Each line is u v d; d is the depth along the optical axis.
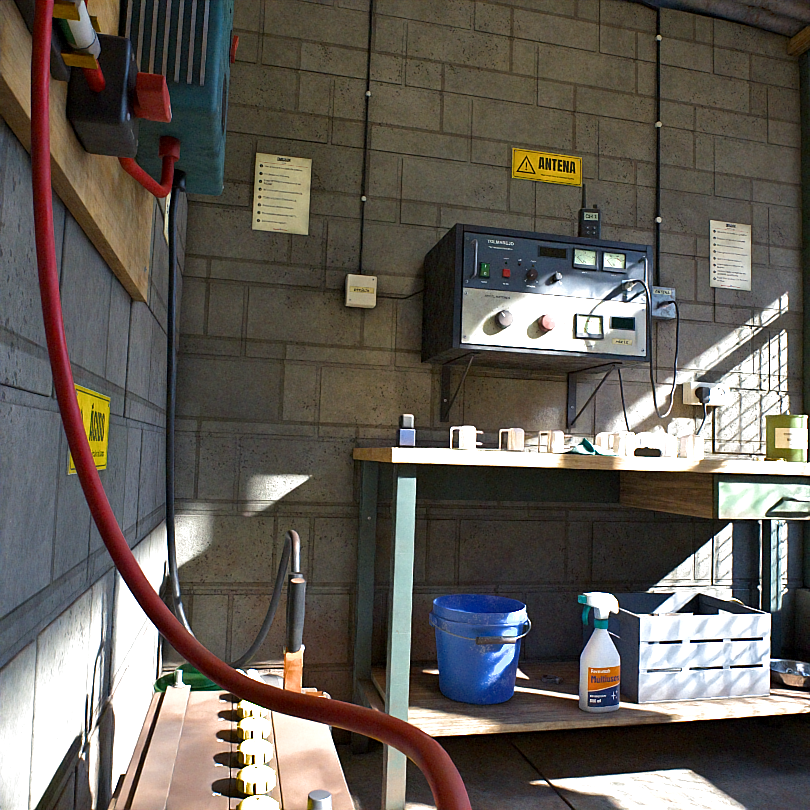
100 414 0.832
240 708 0.689
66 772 0.749
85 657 0.827
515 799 1.585
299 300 1.893
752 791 1.651
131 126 0.591
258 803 0.496
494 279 1.695
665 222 2.156
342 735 1.854
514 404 2.013
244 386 1.850
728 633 1.695
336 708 0.284
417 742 0.237
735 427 2.167
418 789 1.619
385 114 1.978
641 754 1.852
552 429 2.034
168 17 0.743
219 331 1.842
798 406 2.223
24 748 0.588
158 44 0.743
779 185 2.259
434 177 1.998
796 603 2.173
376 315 1.937
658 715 1.567
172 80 0.744
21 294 0.532
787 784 1.692
